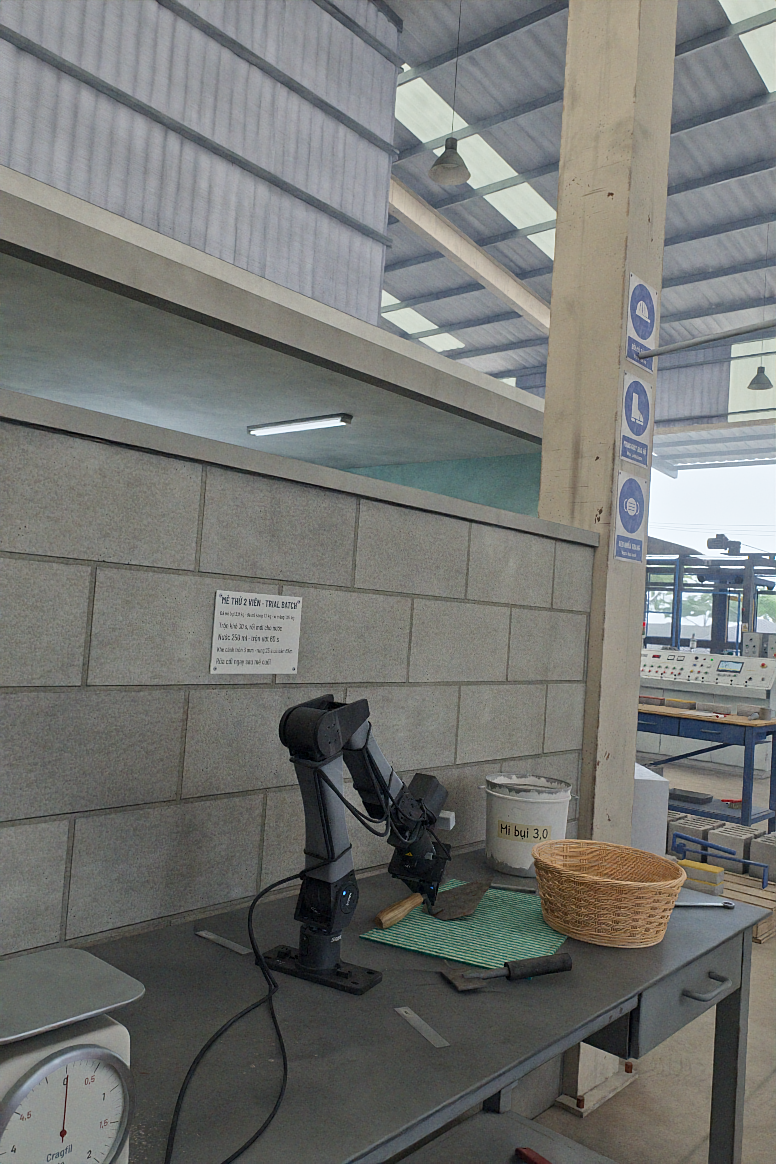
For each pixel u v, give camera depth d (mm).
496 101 13414
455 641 2160
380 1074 1076
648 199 2778
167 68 9365
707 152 13785
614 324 2680
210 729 1618
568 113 2849
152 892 1533
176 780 1565
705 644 11983
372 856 1952
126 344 5825
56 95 8488
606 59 2773
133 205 9097
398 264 18638
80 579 1421
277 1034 1153
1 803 1333
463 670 2186
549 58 12353
